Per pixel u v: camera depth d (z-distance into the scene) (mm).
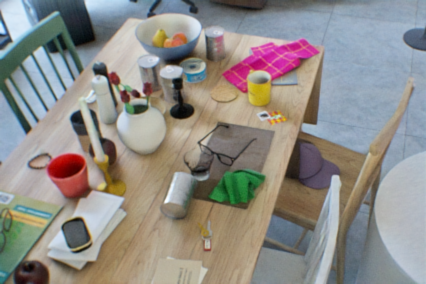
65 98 1772
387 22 3613
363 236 2281
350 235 2284
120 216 1388
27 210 1410
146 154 1578
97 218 1338
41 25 1878
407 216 1594
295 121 1697
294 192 1863
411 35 3456
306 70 1905
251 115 1718
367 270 1726
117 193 1453
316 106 2251
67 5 3144
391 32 3518
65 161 1453
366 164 1477
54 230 1368
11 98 1785
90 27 3320
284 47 1969
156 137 1514
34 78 3099
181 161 1558
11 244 1329
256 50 1985
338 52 3334
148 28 1976
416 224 1572
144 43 1945
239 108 1742
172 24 2015
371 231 1657
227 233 1367
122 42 2029
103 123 1680
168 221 1393
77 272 1276
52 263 1294
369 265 1695
